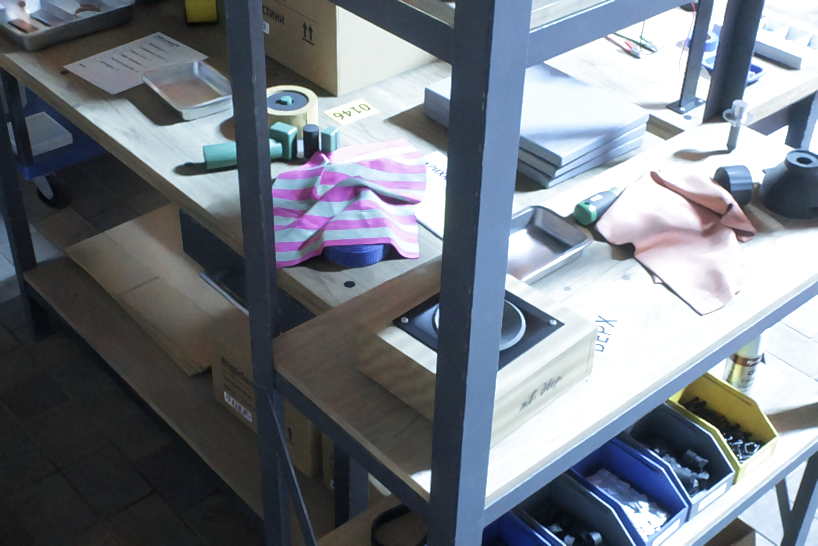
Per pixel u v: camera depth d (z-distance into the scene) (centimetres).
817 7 445.1
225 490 214.6
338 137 177.6
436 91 186.0
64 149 318.3
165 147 180.9
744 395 175.1
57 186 311.4
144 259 260.6
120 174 333.5
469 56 83.0
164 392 229.6
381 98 196.2
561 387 125.1
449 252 94.3
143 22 218.4
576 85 189.0
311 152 178.0
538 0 84.6
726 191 154.8
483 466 109.2
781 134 352.7
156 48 209.3
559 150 171.6
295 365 129.0
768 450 172.7
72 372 263.5
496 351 100.9
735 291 141.8
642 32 206.2
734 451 173.4
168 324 242.0
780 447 176.7
